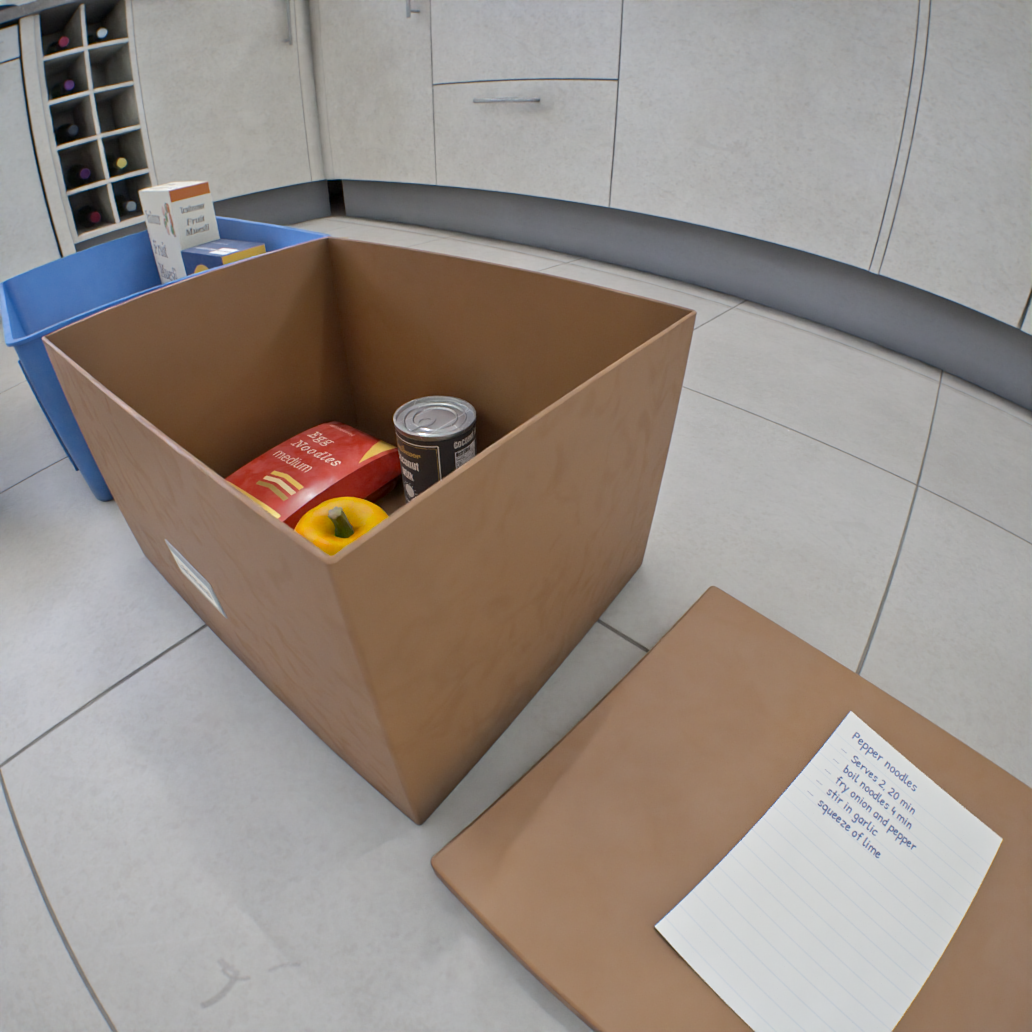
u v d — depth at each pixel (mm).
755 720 347
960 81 567
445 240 1497
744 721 347
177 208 669
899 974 210
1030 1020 157
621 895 265
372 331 557
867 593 468
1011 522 550
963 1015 179
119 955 235
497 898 265
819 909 248
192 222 696
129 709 369
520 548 266
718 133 914
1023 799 275
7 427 718
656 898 263
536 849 287
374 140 1516
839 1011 202
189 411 480
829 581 480
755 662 383
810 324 1033
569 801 309
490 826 297
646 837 290
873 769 311
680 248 1163
